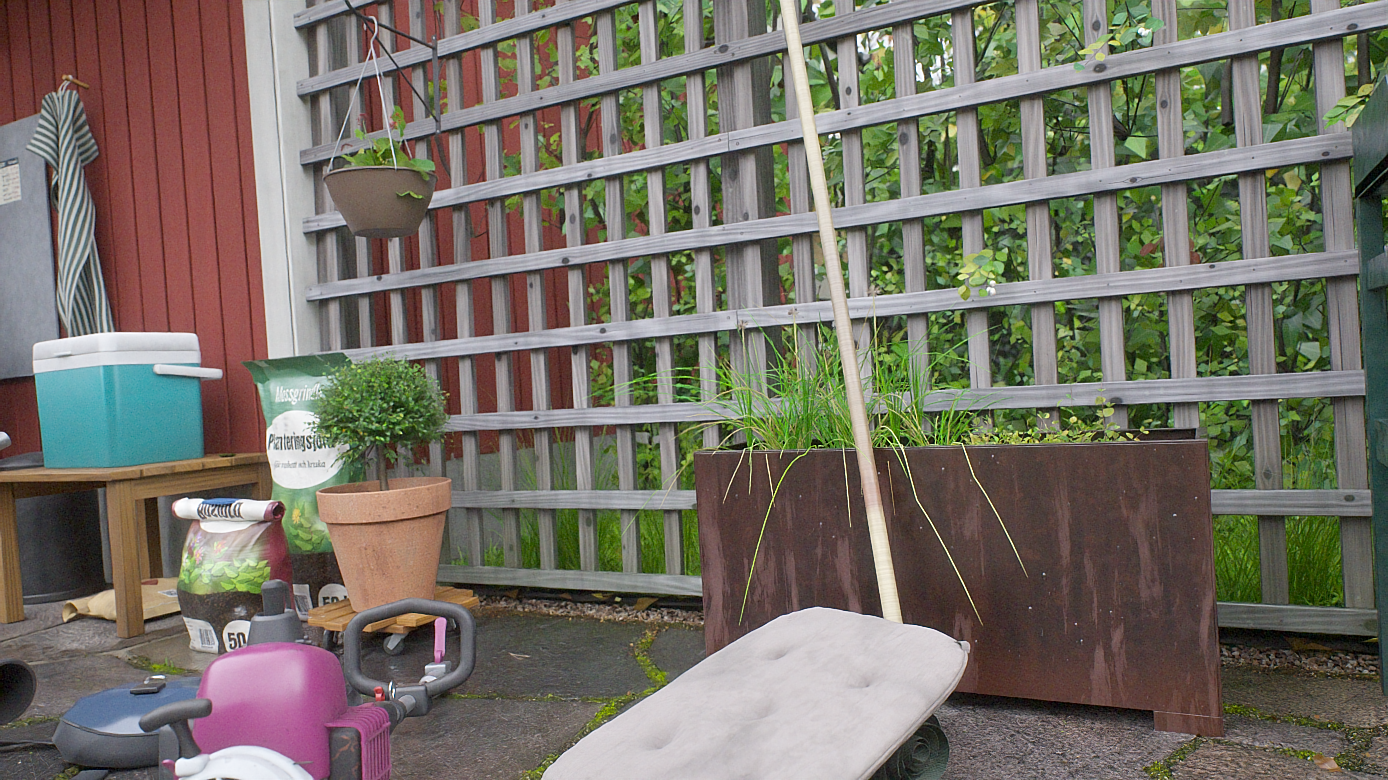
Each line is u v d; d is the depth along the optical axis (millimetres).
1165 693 1394
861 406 1568
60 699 1916
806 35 2043
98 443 2560
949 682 1216
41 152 3066
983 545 1508
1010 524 1486
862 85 2388
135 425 2575
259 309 2843
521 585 2424
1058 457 1448
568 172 2341
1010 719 1482
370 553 2085
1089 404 1782
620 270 2299
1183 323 1727
